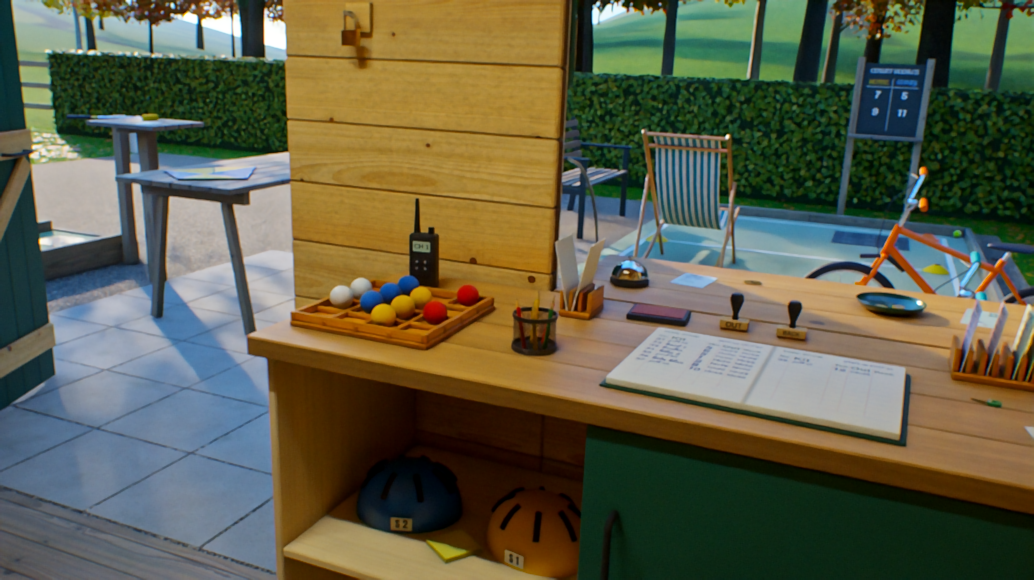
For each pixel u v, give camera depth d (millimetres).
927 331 1588
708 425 1143
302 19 1849
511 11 1661
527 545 1503
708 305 1705
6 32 3223
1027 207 8265
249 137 11706
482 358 1359
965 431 1151
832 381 1274
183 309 4672
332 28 1825
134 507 2665
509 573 1506
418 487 1617
